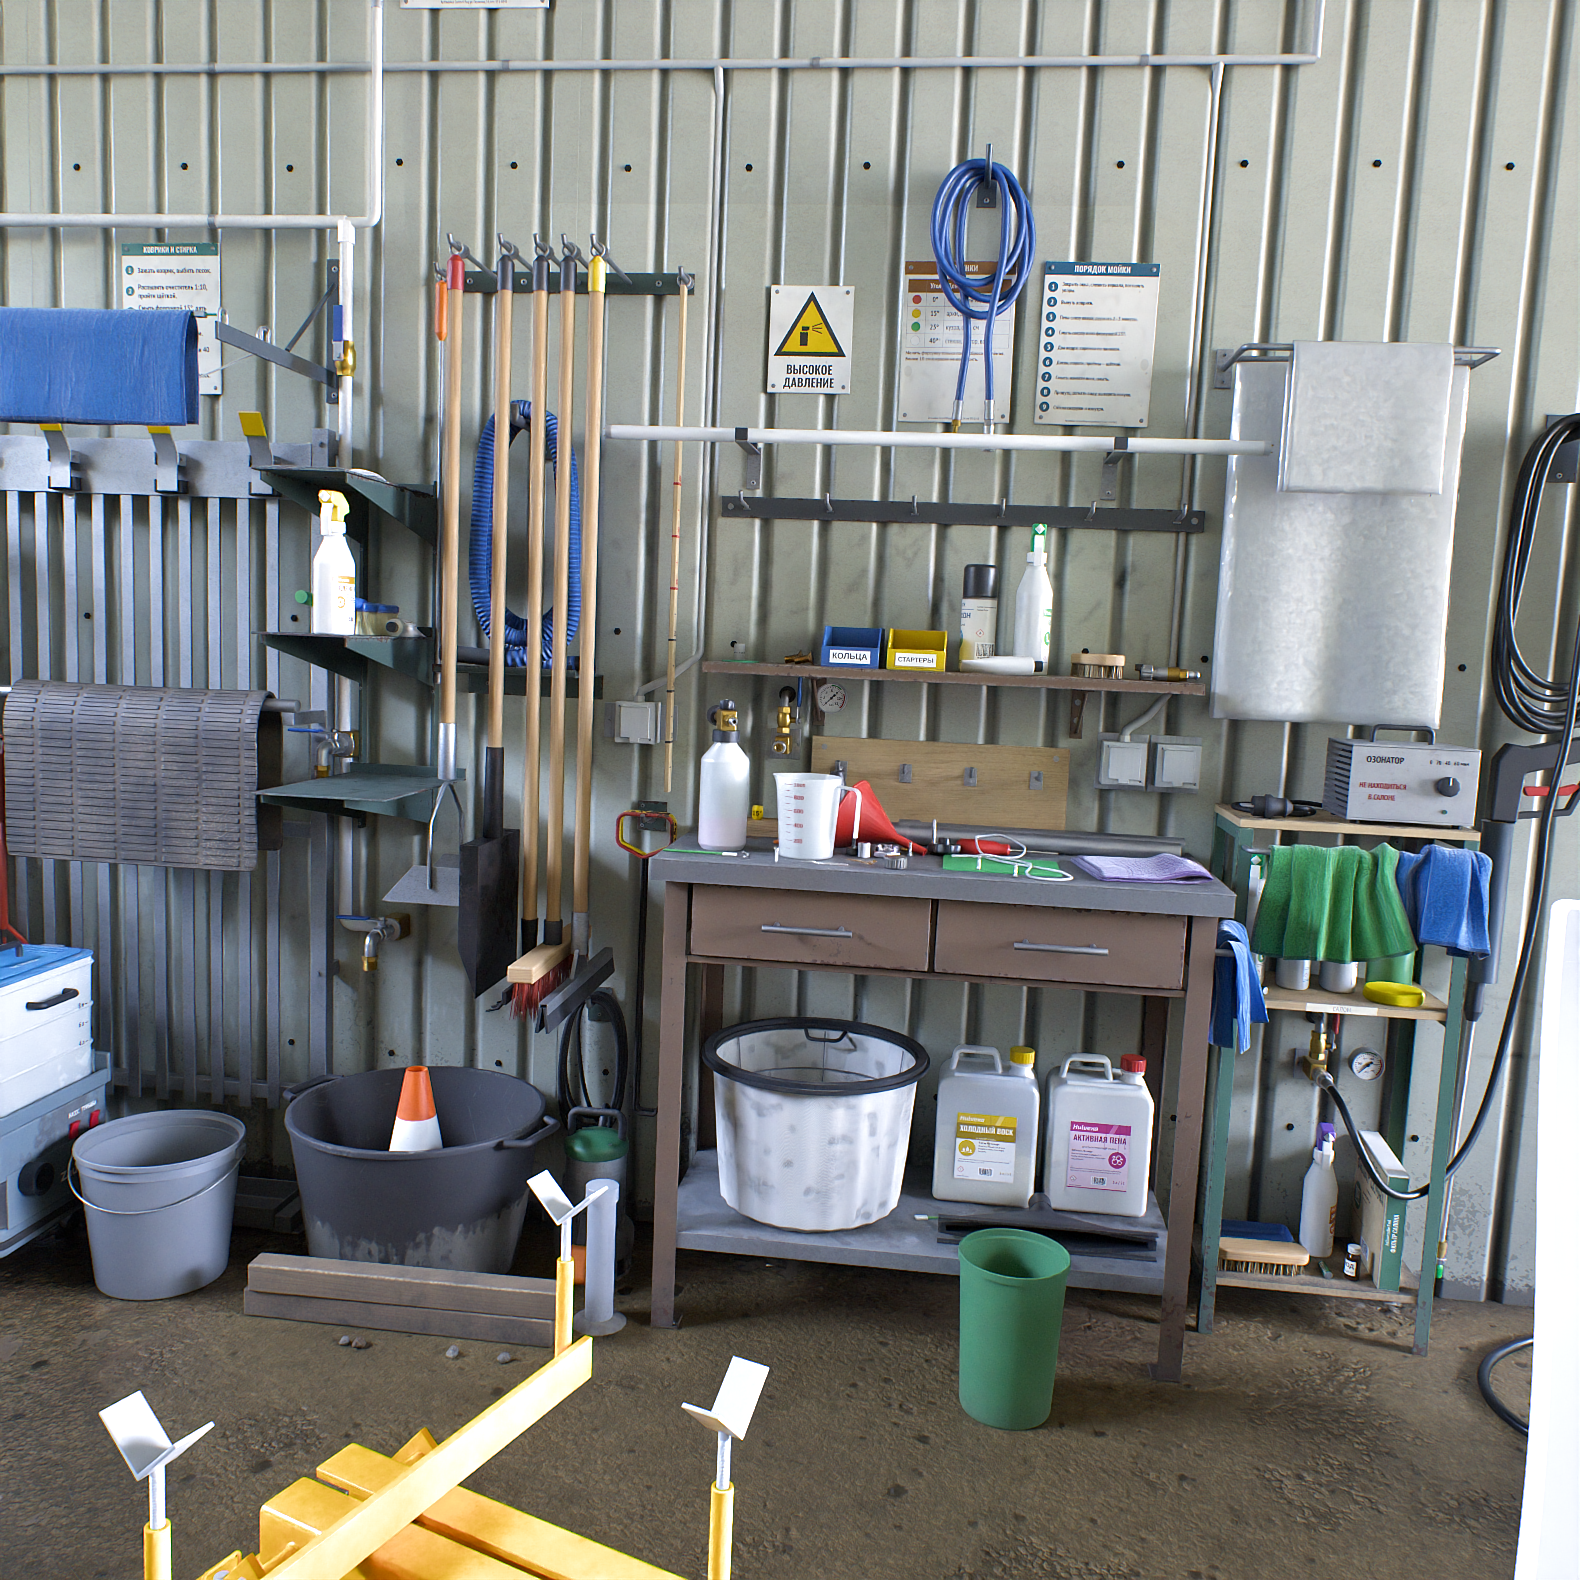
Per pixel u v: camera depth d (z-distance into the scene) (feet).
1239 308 8.111
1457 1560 6.080
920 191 8.266
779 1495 6.332
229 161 8.781
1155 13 8.021
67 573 8.984
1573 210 7.826
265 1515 3.719
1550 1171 3.418
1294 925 7.457
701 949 7.509
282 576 9.043
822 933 7.265
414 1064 9.322
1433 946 8.374
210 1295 7.962
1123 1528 6.200
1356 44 7.908
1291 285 8.060
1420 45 7.868
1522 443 8.017
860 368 8.425
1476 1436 7.072
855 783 8.651
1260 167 8.011
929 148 8.232
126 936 9.474
